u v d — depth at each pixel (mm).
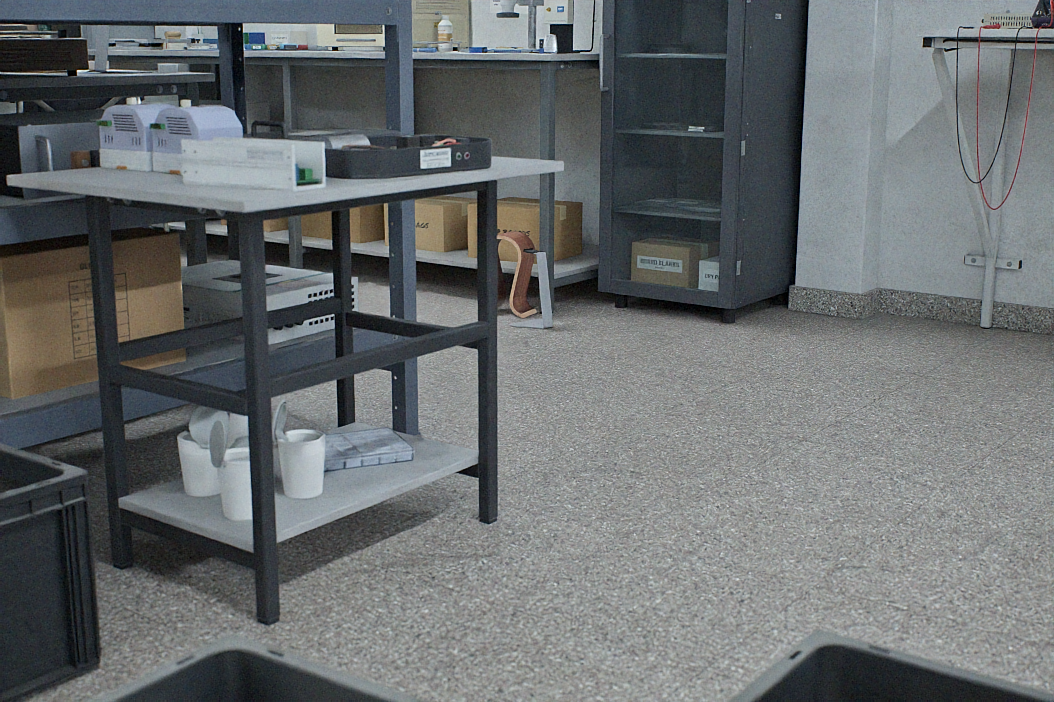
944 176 4491
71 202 2385
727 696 1953
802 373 3851
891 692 1381
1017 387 3701
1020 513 2712
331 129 2704
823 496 2812
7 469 2059
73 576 1968
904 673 1368
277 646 2110
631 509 2732
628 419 3380
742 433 3262
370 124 6028
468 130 5693
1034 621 2206
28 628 1927
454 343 2471
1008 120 4330
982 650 2100
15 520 1867
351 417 2845
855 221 4554
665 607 2260
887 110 4569
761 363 3969
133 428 3290
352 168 2180
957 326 4491
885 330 4426
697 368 3907
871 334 4365
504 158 2576
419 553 2495
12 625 1905
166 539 2560
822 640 1413
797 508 2739
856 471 2975
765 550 2513
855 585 2352
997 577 2387
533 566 2435
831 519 2677
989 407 3498
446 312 4699
